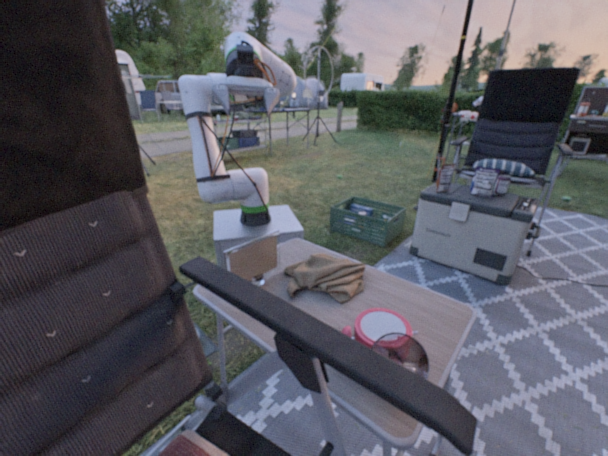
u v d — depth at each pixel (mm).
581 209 2717
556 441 908
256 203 1338
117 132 400
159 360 488
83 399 401
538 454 875
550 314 1433
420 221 1835
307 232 2252
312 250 969
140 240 461
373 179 3696
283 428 937
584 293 1586
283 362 458
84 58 347
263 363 496
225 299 474
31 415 362
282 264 888
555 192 3244
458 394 1047
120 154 410
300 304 720
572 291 1602
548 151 2099
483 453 874
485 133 2305
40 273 365
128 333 446
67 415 389
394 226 2110
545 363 1171
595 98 3664
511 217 1514
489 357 1196
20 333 350
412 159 4794
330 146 6004
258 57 802
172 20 25995
